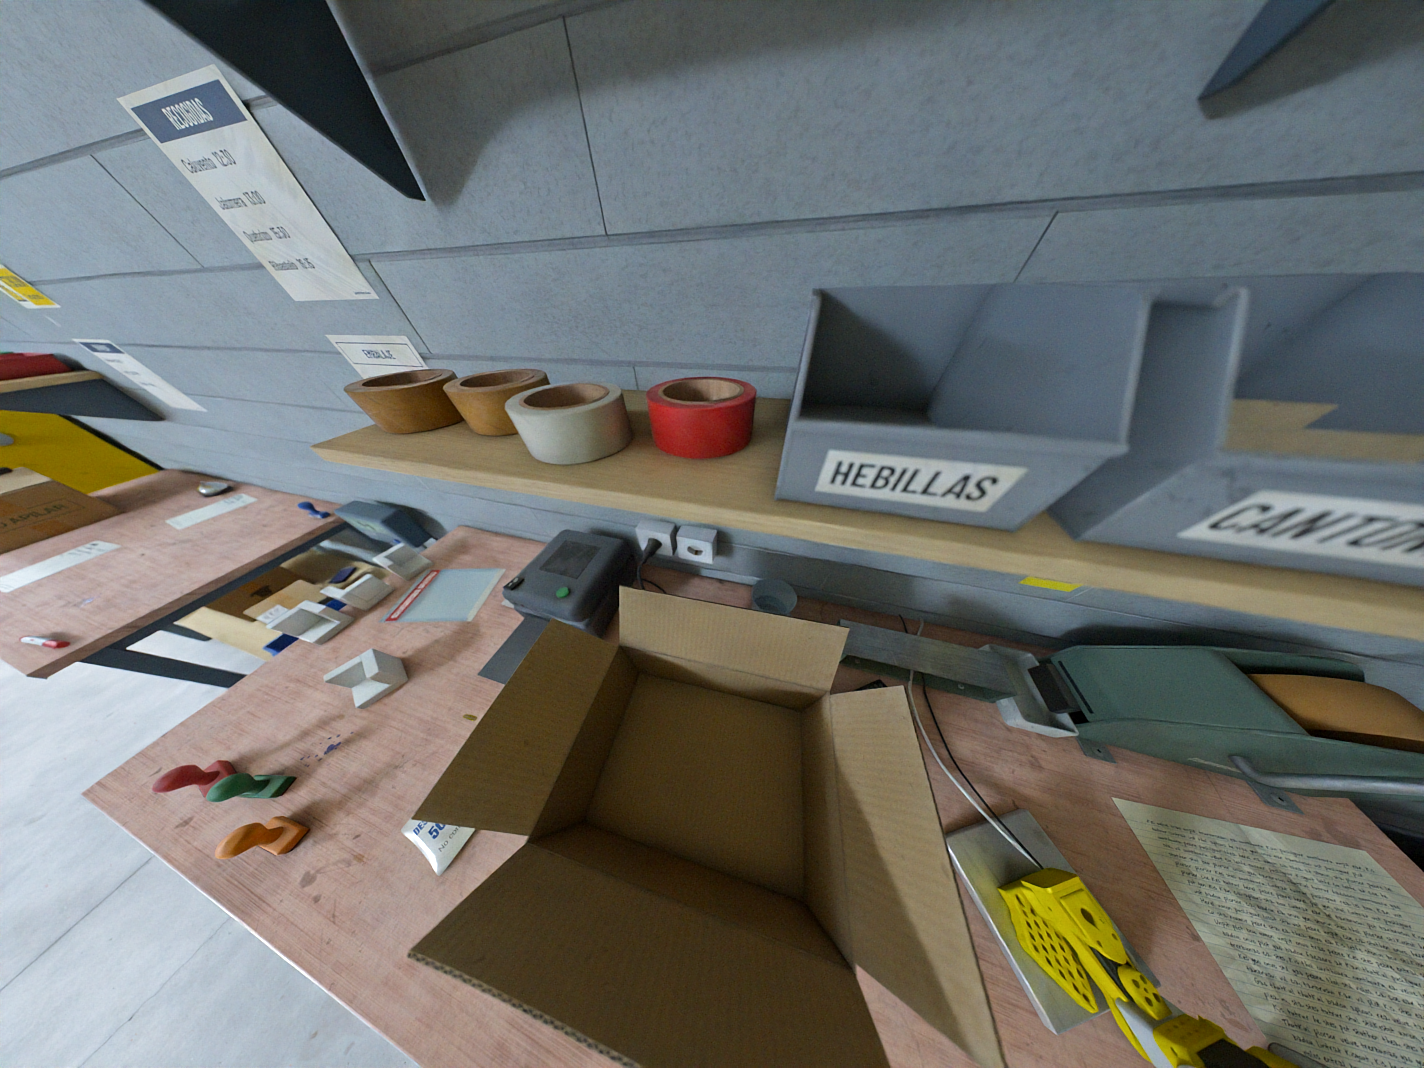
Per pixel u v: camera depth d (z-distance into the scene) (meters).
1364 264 0.203
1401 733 0.320
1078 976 0.305
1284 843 0.390
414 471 0.276
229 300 0.514
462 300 0.399
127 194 0.418
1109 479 0.154
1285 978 0.317
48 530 1.010
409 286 0.405
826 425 0.151
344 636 0.664
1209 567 0.149
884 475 0.166
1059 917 0.312
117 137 0.366
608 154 0.261
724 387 0.276
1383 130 0.170
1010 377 0.196
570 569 0.596
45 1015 0.756
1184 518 0.140
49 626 0.739
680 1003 0.189
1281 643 0.447
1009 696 0.486
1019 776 0.449
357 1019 0.740
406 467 0.274
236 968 0.801
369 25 0.244
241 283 0.479
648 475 0.235
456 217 0.329
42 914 0.881
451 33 0.236
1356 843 0.389
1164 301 0.143
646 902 0.256
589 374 0.429
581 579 0.576
